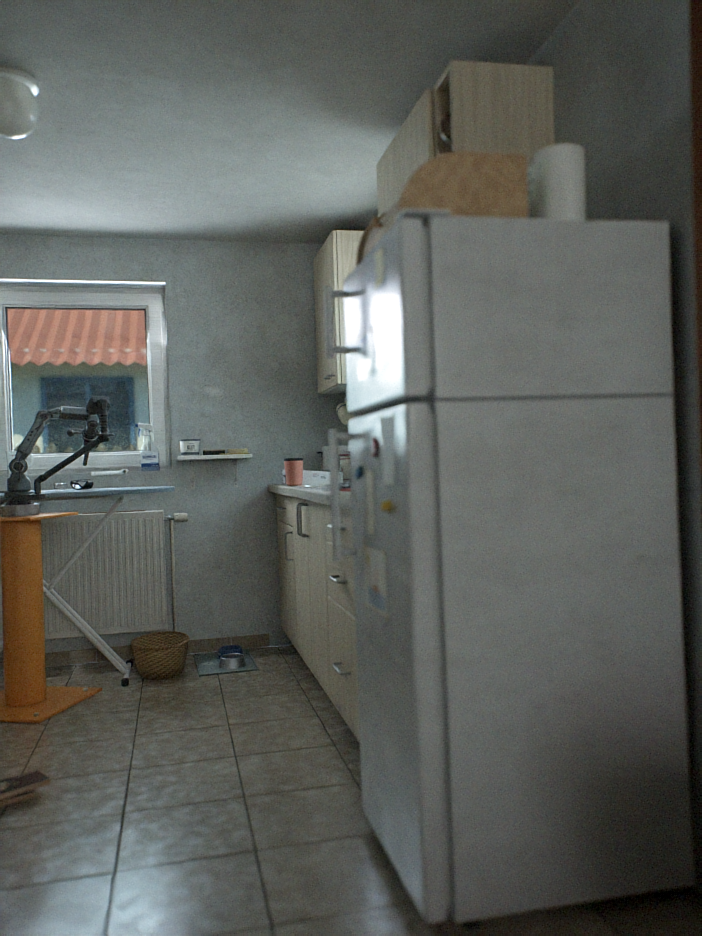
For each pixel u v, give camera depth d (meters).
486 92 2.256
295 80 2.511
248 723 3.024
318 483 3.852
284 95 2.609
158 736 2.920
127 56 2.341
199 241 4.212
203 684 3.588
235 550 4.243
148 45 2.284
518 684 1.661
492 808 1.647
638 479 1.724
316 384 4.343
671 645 1.738
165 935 1.690
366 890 1.830
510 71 2.272
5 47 2.280
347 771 2.522
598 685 1.700
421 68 2.465
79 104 2.633
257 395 4.273
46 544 3.953
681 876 1.738
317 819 2.195
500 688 1.652
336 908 1.762
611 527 1.709
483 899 1.641
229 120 2.781
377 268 1.783
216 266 4.230
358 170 3.289
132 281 4.137
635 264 1.725
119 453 4.265
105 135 2.876
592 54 2.091
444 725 1.638
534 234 1.675
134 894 1.855
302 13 2.148
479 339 1.647
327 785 2.420
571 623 1.688
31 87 2.475
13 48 2.286
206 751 2.747
